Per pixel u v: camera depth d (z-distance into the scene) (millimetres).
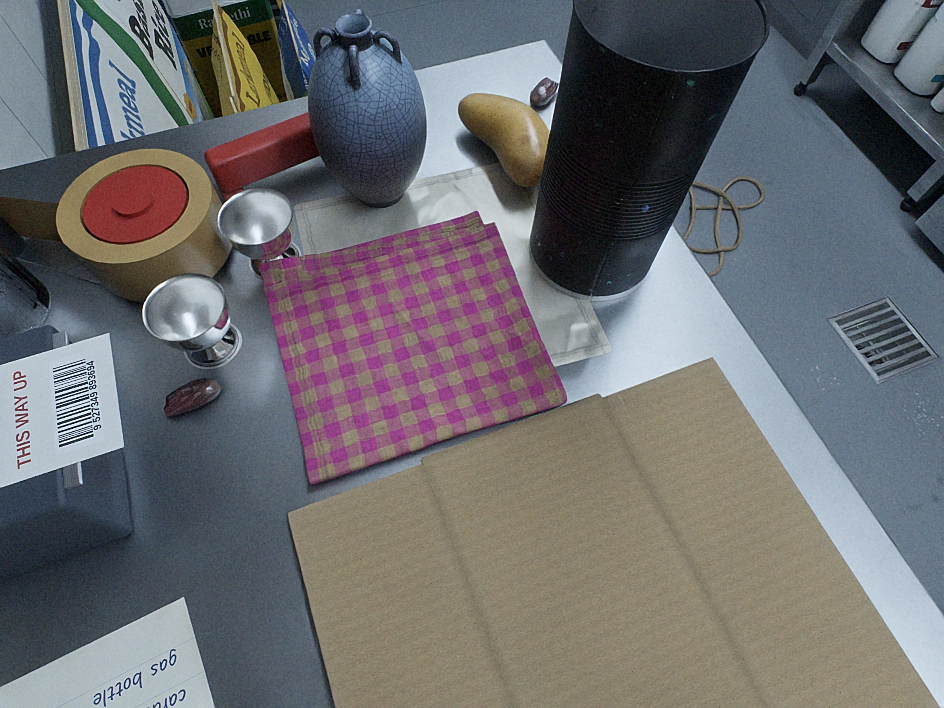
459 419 404
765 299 1548
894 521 1288
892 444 1370
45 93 946
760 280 1576
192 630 350
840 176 1754
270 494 389
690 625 350
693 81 291
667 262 481
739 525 377
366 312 448
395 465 399
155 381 425
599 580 361
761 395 428
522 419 416
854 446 1366
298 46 1256
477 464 393
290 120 483
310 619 355
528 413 412
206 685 337
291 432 409
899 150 1808
